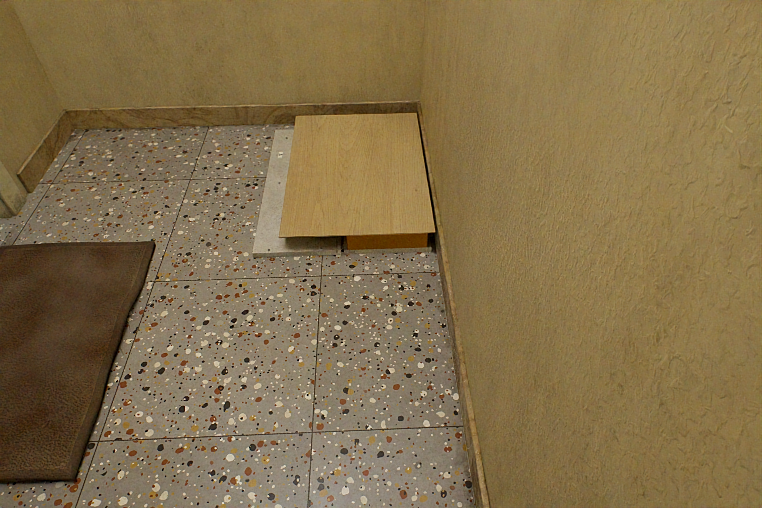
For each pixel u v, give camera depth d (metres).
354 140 1.558
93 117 1.697
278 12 1.498
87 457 0.963
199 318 1.184
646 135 0.333
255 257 1.316
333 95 1.691
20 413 1.005
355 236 1.278
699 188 0.281
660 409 0.327
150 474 0.941
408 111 1.730
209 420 1.013
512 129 0.639
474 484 0.903
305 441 0.983
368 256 1.318
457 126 1.025
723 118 0.261
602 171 0.397
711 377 0.276
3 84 1.409
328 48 1.579
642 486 0.352
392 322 1.175
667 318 0.316
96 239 1.364
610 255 0.388
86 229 1.390
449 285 1.158
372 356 1.113
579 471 0.462
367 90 1.683
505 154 0.675
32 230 1.388
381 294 1.231
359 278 1.267
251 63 1.603
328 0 1.480
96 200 1.473
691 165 0.288
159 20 1.500
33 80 1.537
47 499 0.912
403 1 1.491
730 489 0.264
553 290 0.513
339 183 1.415
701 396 0.285
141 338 1.147
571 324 0.469
